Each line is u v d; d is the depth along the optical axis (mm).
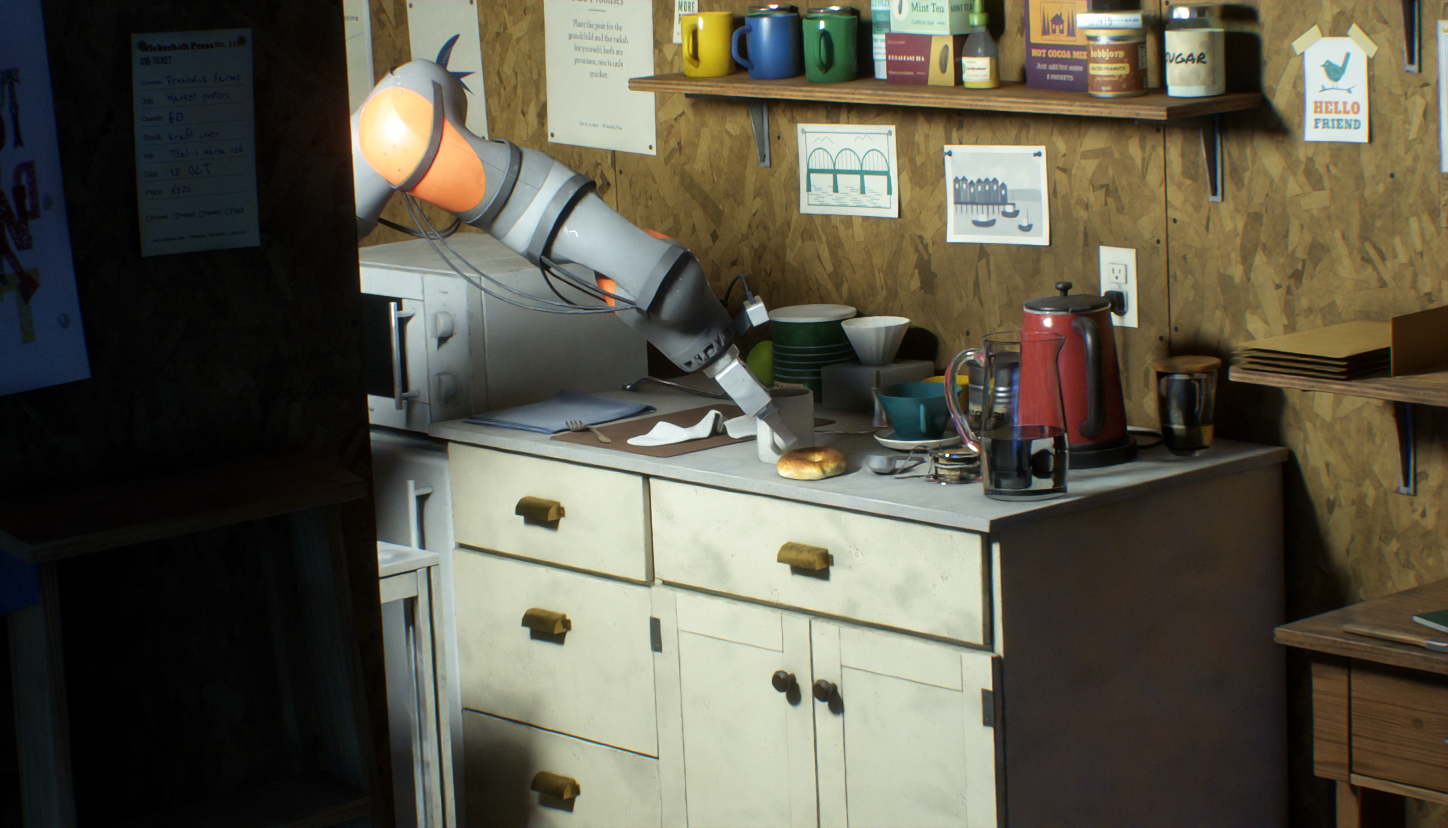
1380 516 5057
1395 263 4974
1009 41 5454
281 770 3789
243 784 3759
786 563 5066
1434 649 4136
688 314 5008
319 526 3675
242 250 3696
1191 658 5079
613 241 4977
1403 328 4742
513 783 5653
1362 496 5076
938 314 5652
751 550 5154
